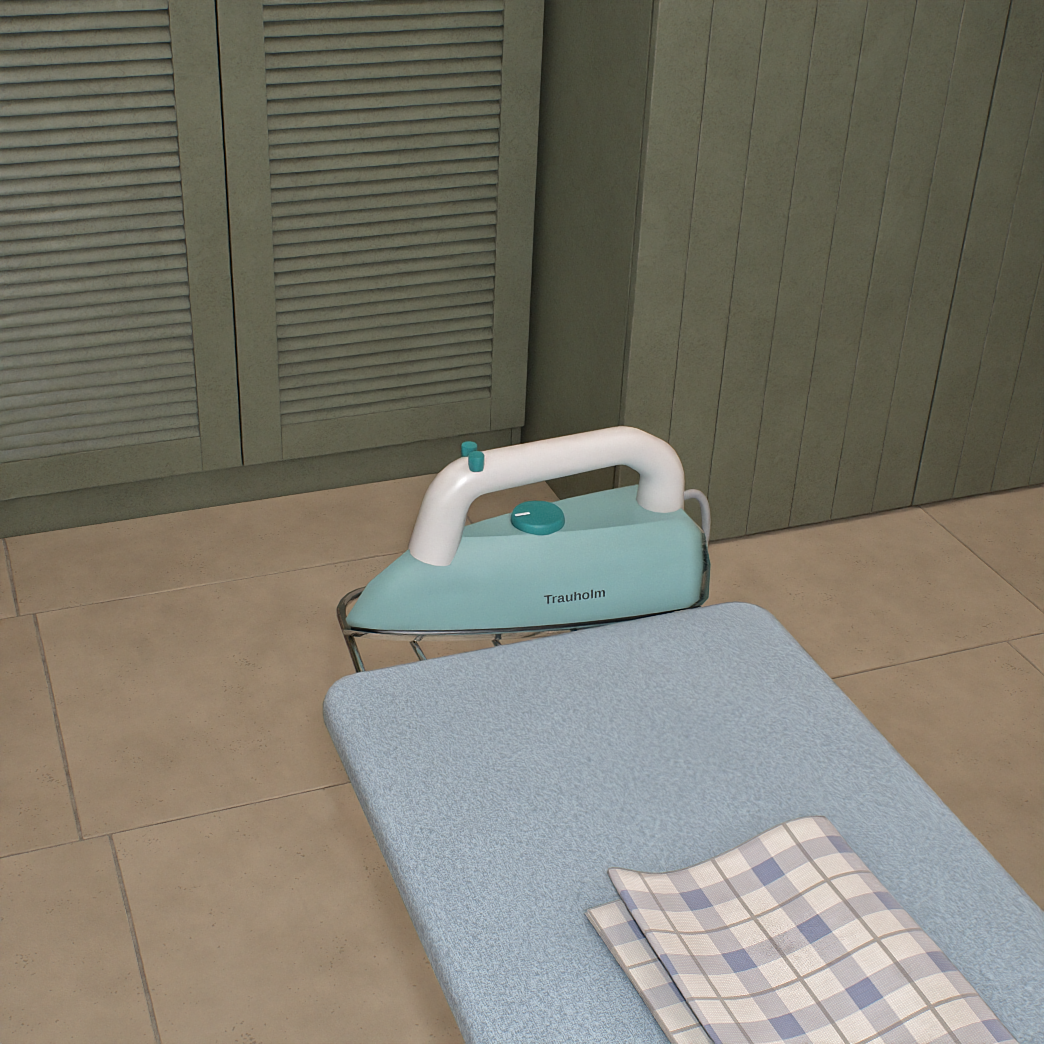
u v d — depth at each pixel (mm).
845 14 2498
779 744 1058
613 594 1187
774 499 2962
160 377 2814
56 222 2616
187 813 2263
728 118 2515
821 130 2590
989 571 2928
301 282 2823
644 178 2514
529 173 2878
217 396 2871
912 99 2626
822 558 2944
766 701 1099
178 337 2798
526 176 2878
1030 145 2765
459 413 3082
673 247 2598
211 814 2264
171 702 2485
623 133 2556
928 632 2744
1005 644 2722
